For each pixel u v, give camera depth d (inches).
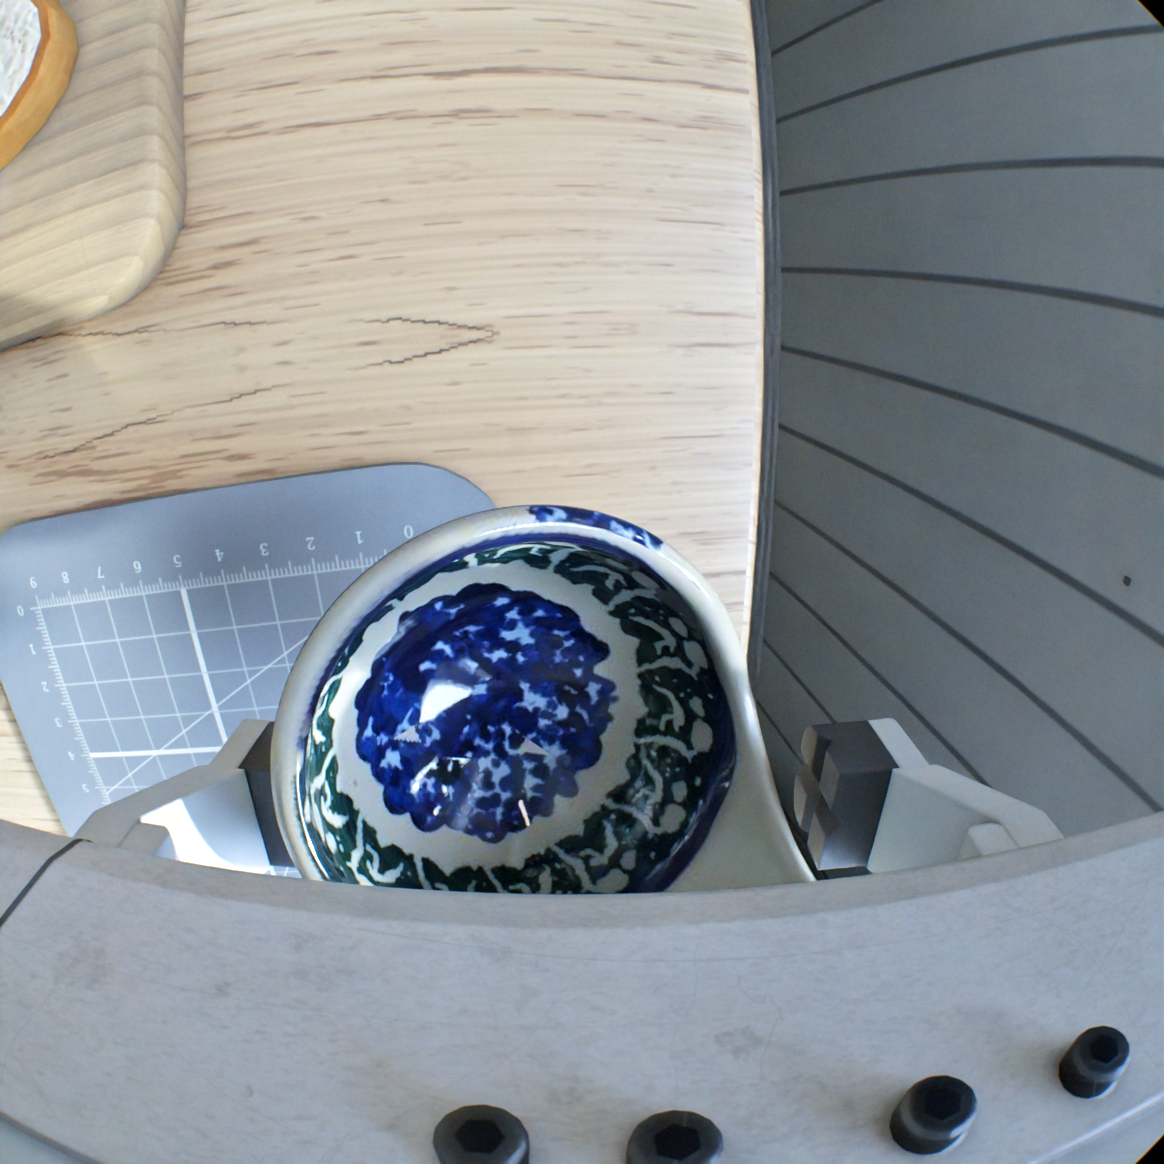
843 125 23.28
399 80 4.50
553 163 4.96
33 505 5.13
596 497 6.02
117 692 5.81
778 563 35.87
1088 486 15.26
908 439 23.69
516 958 2.14
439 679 4.56
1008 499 18.73
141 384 5.01
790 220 29.46
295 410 5.34
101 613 5.52
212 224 4.66
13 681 5.56
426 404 5.52
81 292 4.03
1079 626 16.02
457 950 2.16
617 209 5.18
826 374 28.90
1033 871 2.28
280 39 4.15
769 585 37.18
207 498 5.37
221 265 4.80
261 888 2.39
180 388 5.09
